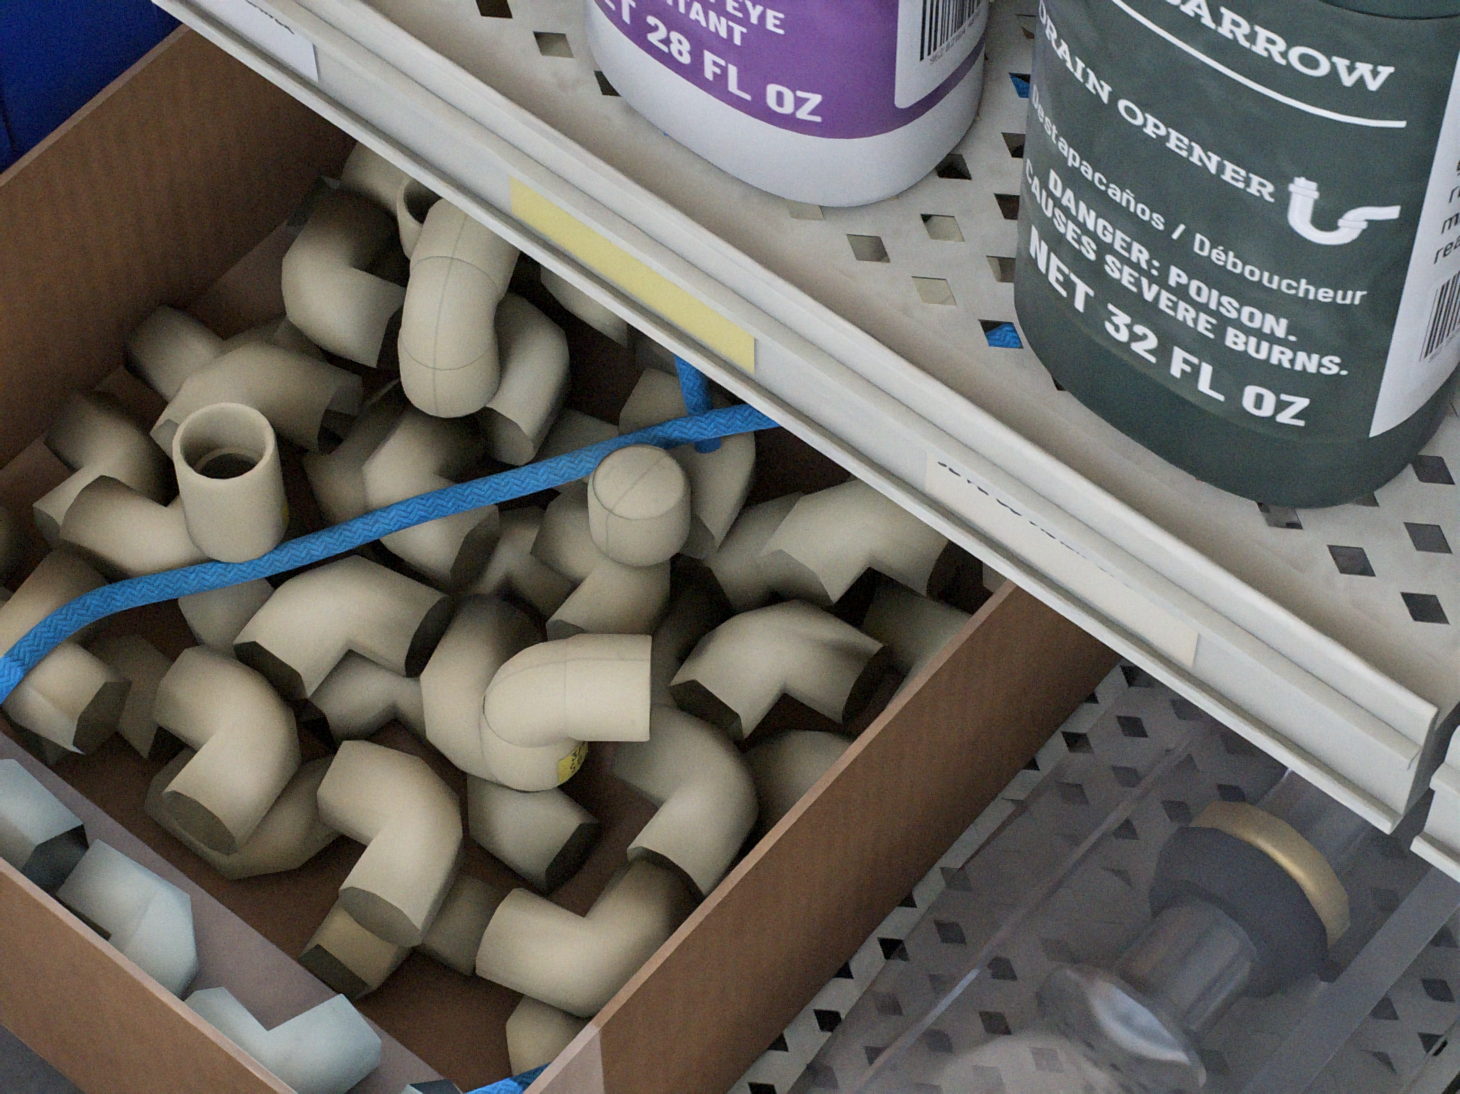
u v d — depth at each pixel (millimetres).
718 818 1028
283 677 1077
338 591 1065
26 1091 1218
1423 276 715
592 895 1073
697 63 801
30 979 1000
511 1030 1025
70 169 1091
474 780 1069
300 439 1110
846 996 1068
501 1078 1042
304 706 1101
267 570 1073
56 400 1155
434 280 1071
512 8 856
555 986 1006
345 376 1108
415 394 1092
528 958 1006
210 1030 925
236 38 891
